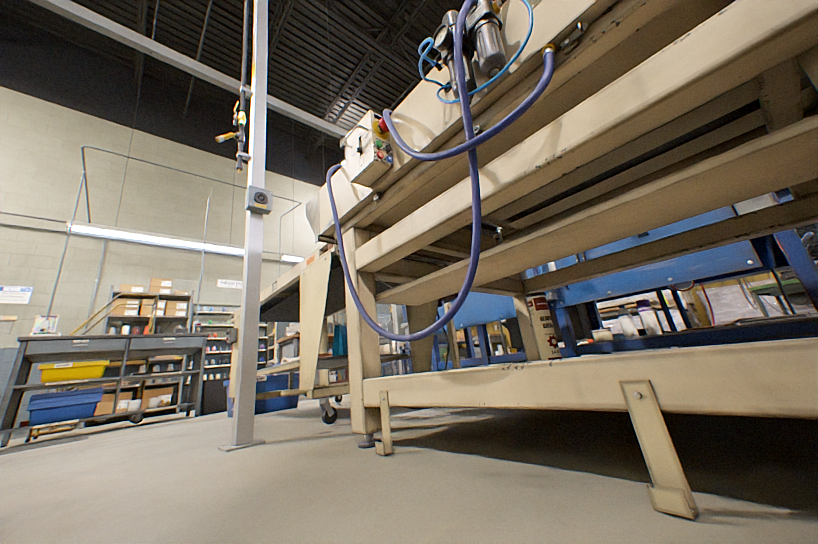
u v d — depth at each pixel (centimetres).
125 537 52.2
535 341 163.6
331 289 214.2
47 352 316.2
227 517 53.7
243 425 122.1
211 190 736.6
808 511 39.7
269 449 107.9
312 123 398.8
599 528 38.1
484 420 116.0
